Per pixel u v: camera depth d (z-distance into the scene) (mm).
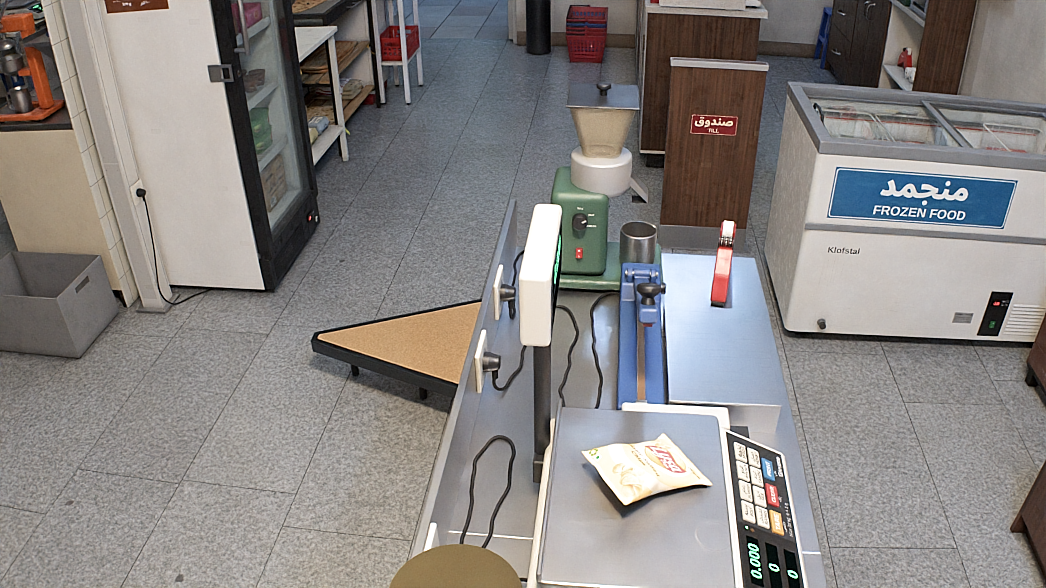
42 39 2721
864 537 2252
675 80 3263
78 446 2607
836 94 3084
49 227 3156
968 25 3898
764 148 4698
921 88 4130
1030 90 3299
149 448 2609
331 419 2744
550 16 6234
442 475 1159
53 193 3057
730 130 3354
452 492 1245
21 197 3086
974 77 3908
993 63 3675
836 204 2713
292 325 3222
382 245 3762
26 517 2320
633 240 1765
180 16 2737
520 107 5298
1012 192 2594
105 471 2509
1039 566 2102
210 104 2924
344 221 3973
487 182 4320
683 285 1816
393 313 3287
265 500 2423
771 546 1102
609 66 6057
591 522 1081
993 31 3660
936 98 3031
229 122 2960
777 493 1205
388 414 2766
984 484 2398
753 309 1731
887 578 2120
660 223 3642
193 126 2984
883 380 2865
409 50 5276
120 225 3101
